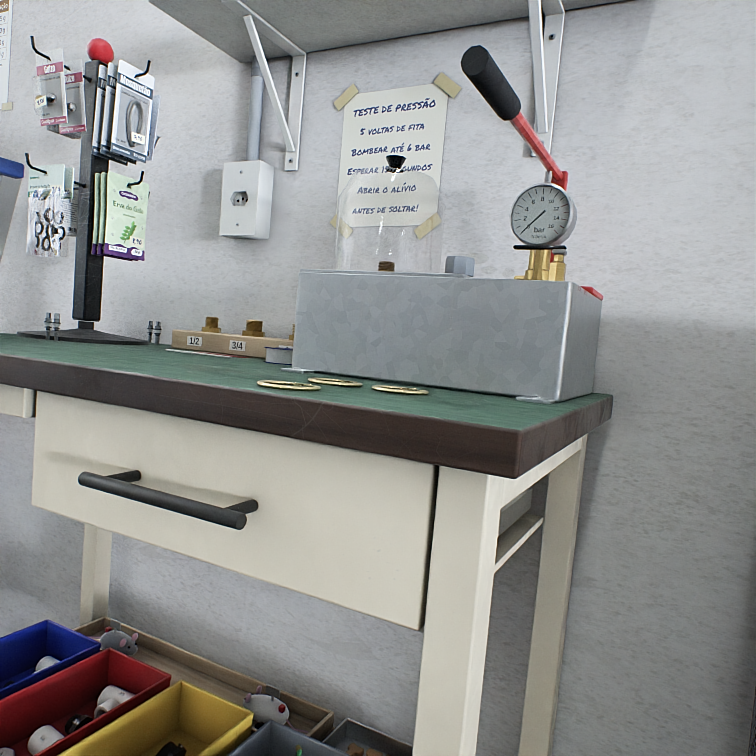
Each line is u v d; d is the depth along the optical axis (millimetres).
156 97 1012
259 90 992
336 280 654
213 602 1083
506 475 354
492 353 576
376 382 613
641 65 744
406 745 842
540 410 471
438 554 399
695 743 733
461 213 854
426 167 875
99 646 943
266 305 1014
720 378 713
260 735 799
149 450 523
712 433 718
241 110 1029
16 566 1346
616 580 770
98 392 514
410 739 909
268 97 1003
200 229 1077
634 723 764
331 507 439
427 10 808
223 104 1047
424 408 415
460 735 394
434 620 401
